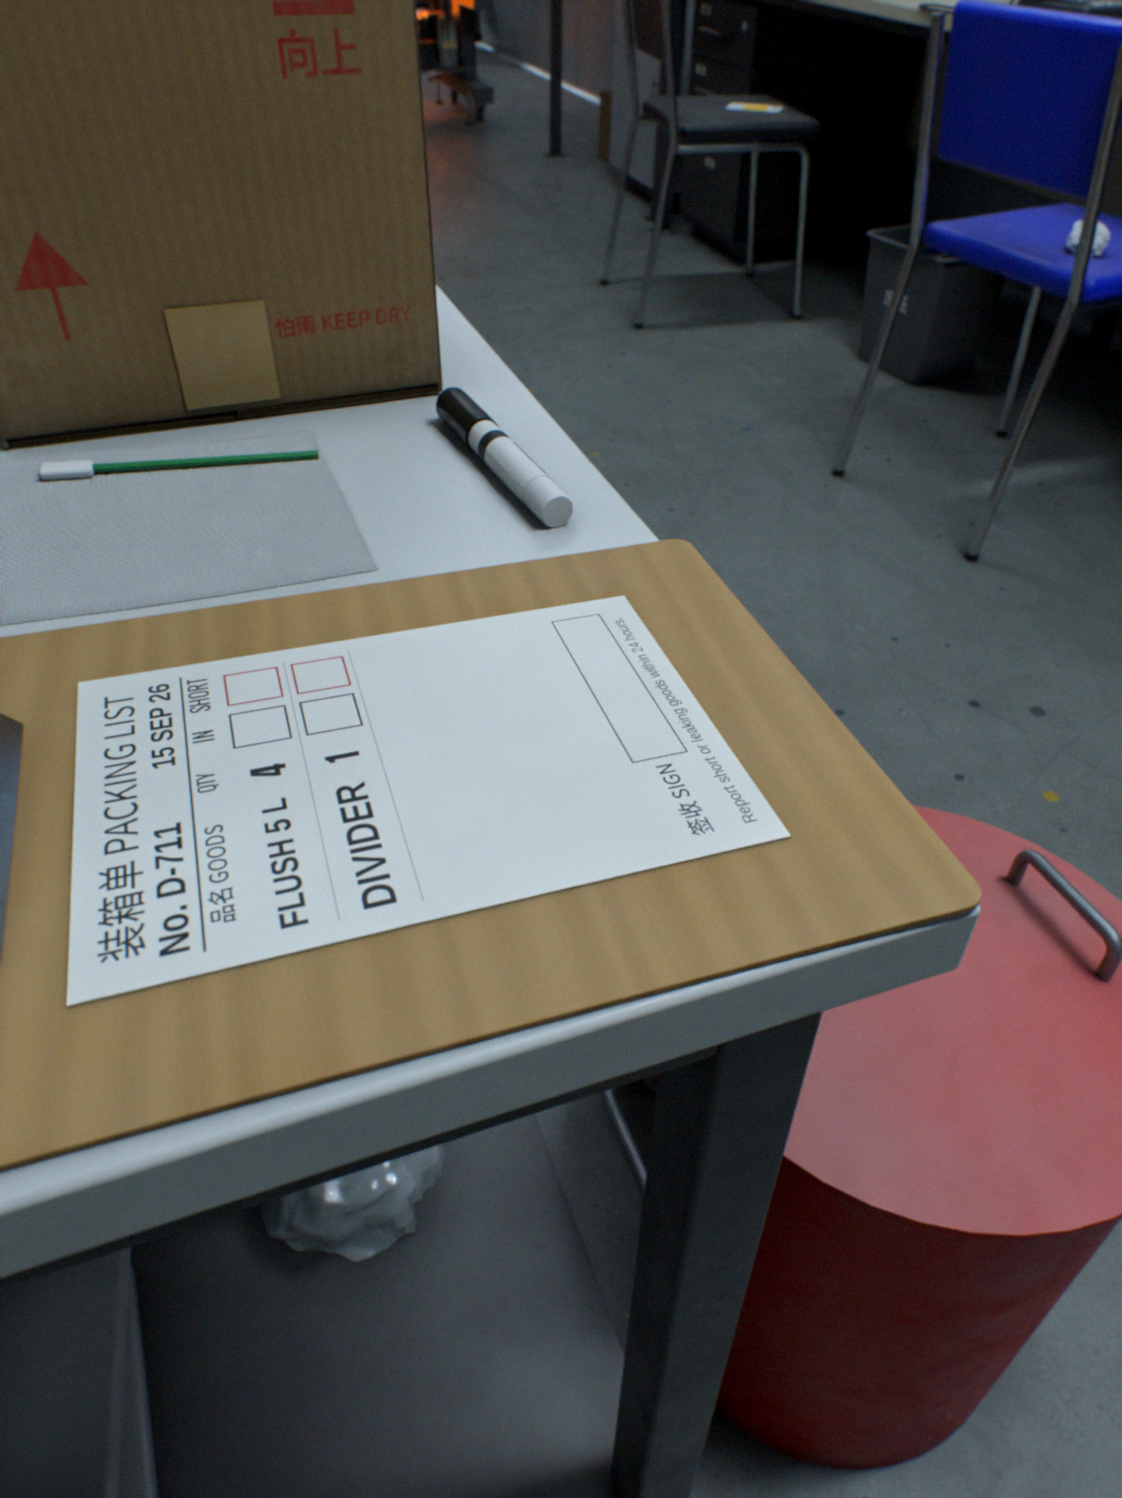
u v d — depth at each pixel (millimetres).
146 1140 252
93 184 482
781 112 2816
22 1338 695
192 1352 775
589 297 3164
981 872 768
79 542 467
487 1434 738
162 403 549
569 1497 712
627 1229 1011
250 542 470
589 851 323
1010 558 2014
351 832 327
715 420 2488
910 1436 821
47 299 502
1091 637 1811
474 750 359
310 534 477
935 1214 586
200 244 512
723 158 3323
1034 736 1601
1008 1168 601
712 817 336
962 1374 745
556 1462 727
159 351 533
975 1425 894
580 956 293
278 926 298
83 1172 246
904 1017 667
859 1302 677
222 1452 728
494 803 339
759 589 1911
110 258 502
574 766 353
